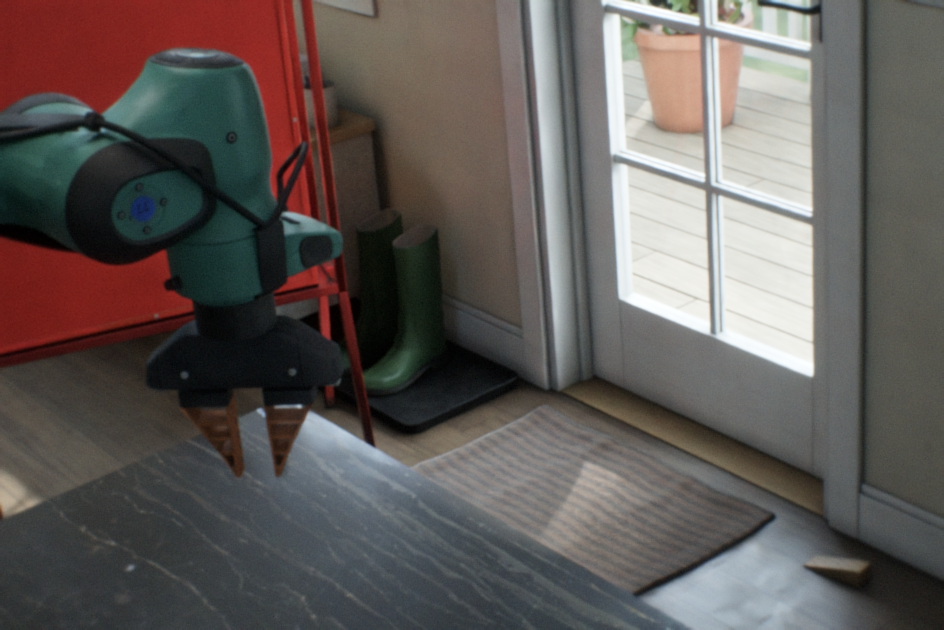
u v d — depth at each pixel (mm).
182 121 1234
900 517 3352
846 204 3201
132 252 1222
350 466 2351
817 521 3541
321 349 1345
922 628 3185
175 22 3433
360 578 2105
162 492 2332
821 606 3277
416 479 2305
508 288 4176
